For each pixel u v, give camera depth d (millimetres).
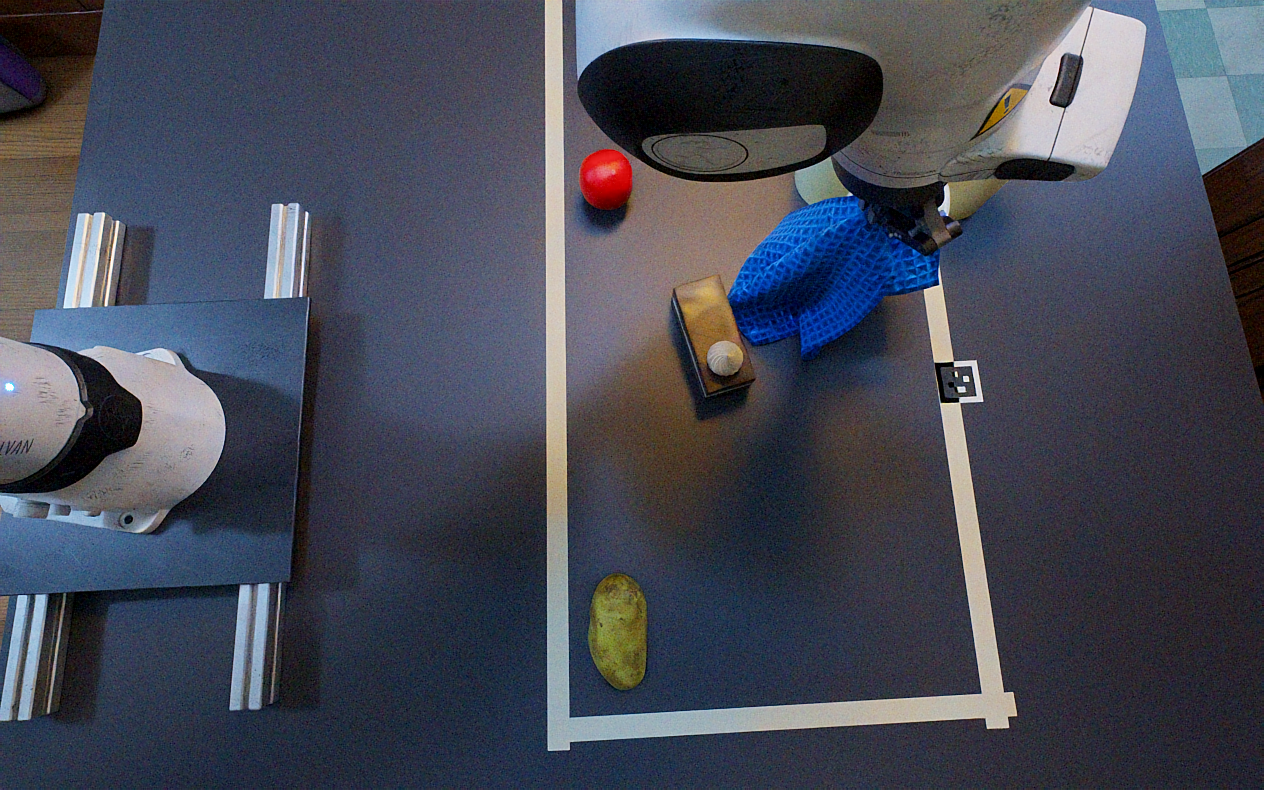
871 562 592
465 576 594
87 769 561
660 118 201
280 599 581
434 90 708
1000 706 564
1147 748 556
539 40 721
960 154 254
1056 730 560
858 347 638
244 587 564
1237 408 620
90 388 460
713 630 581
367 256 665
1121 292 647
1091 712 562
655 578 591
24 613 561
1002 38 169
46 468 442
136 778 559
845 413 623
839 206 520
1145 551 592
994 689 567
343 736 565
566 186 680
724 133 205
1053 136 249
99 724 569
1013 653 574
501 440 621
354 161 690
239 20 731
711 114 194
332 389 634
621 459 616
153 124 702
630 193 642
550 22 725
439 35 723
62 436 441
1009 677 569
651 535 600
